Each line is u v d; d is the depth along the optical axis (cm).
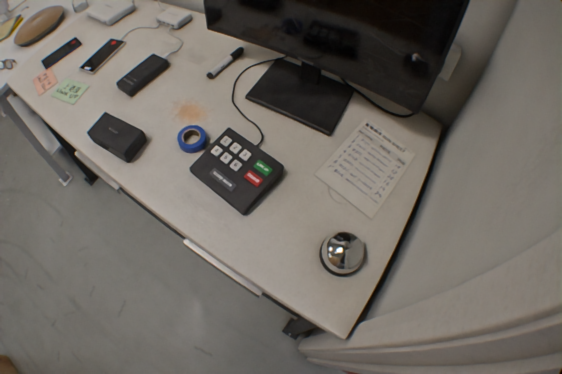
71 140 72.9
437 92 68.8
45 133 143.2
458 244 32.0
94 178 154.5
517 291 13.8
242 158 65.1
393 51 52.4
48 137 141.8
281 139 70.6
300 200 63.7
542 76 22.2
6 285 126.9
